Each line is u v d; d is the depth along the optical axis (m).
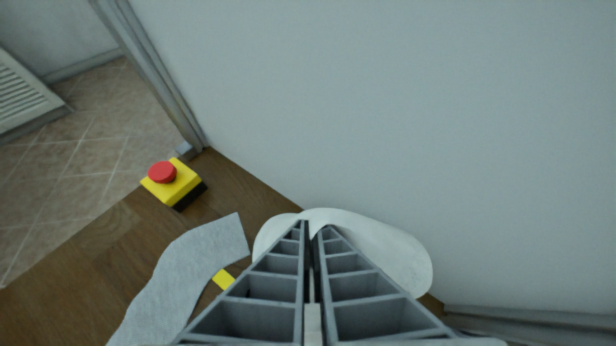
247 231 0.355
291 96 0.181
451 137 0.124
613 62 0.070
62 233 1.075
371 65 0.121
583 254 0.127
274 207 0.382
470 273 0.215
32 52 1.539
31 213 1.119
